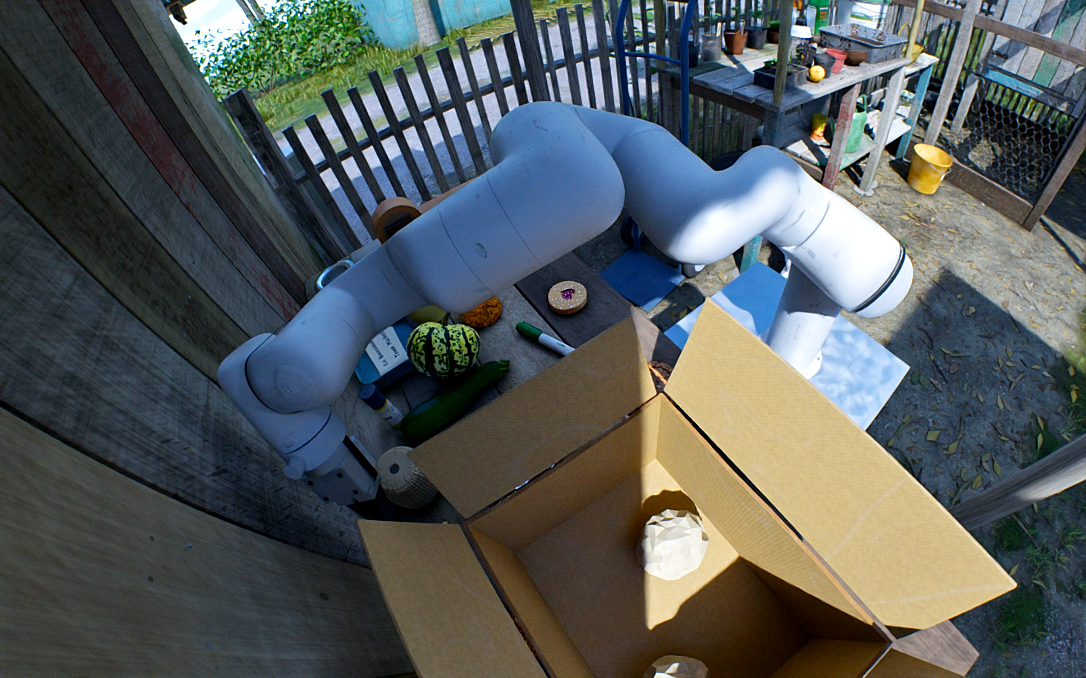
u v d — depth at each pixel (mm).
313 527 420
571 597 448
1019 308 1368
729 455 347
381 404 590
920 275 1614
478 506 361
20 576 98
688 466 440
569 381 354
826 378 649
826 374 654
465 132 1391
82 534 145
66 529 136
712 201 288
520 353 696
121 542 170
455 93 1274
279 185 1177
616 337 360
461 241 274
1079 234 1527
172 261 398
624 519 497
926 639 316
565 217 272
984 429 1121
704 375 353
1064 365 1139
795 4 1472
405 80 1158
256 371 300
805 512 286
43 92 216
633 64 1542
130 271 306
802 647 354
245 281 609
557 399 356
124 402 234
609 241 2101
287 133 1058
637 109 1711
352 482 392
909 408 1262
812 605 320
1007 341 1294
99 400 208
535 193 265
